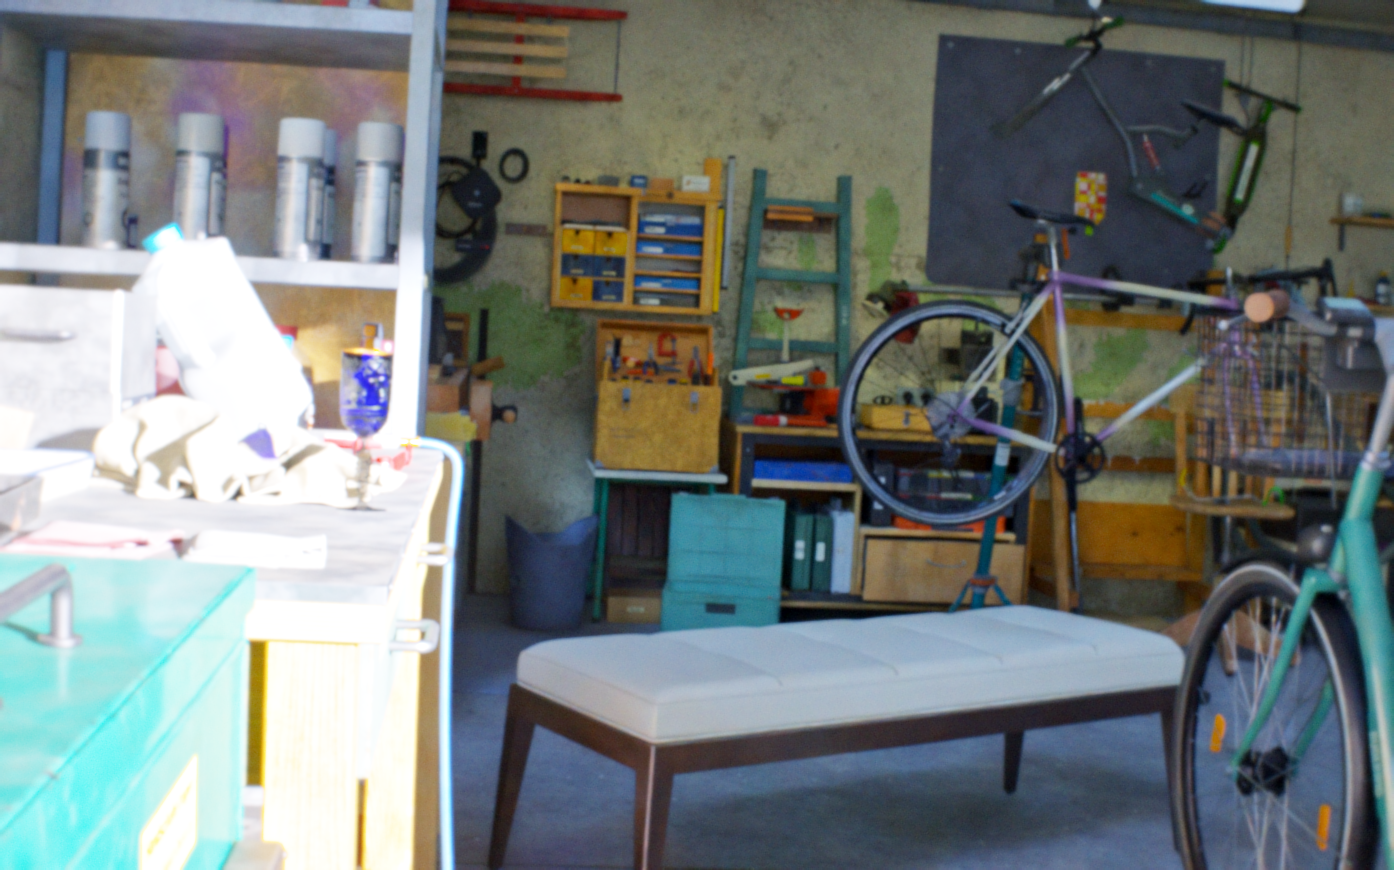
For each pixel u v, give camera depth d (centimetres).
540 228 648.4
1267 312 225.1
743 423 620.5
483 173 632.8
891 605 617.2
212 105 266.0
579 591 587.8
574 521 659.8
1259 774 277.9
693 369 638.3
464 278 646.7
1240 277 520.3
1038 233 673.0
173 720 85.8
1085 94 671.4
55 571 78.5
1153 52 674.9
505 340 652.2
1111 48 672.7
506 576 658.0
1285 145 683.5
